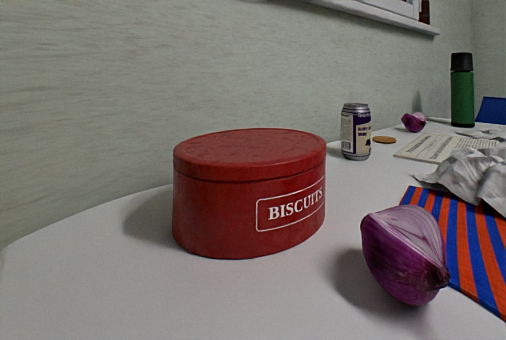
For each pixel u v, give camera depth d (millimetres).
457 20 1604
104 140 408
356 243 298
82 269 283
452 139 766
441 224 330
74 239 327
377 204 391
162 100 467
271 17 638
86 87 395
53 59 376
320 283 240
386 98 1001
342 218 351
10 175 362
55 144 377
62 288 272
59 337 237
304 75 708
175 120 481
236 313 217
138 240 304
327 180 478
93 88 400
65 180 384
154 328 219
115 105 418
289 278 245
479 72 1775
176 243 294
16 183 365
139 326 223
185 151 321
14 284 295
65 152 382
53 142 376
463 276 253
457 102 979
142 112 445
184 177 290
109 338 223
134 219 344
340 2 762
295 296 227
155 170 455
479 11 1793
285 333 203
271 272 252
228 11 561
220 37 547
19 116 362
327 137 764
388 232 220
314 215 314
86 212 374
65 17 384
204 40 523
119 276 264
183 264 265
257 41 608
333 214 362
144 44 450
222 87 546
